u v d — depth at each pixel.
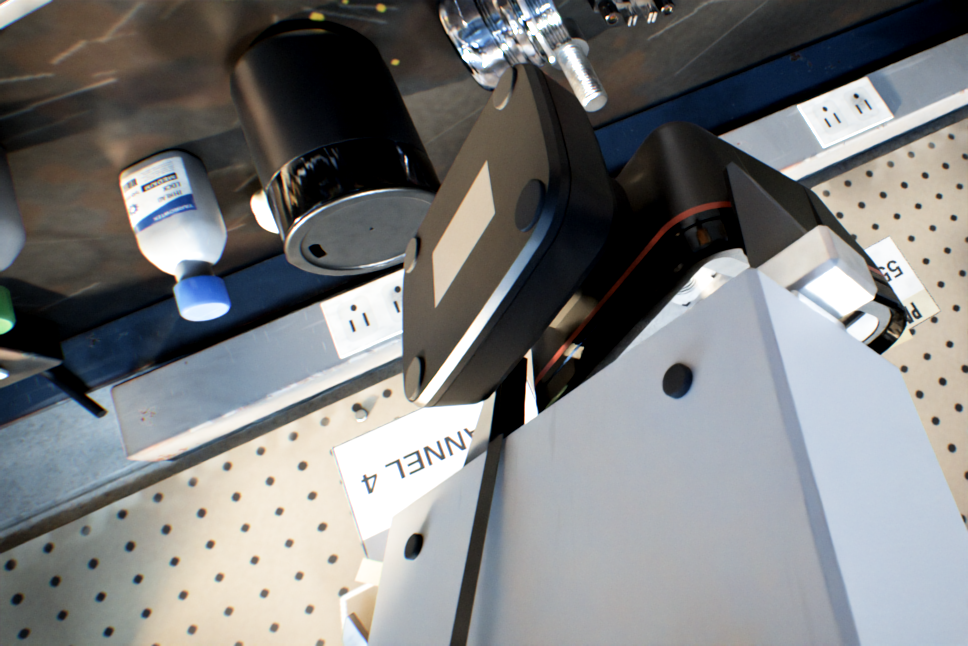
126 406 0.449
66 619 0.431
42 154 0.334
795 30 0.583
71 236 0.395
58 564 0.441
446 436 0.486
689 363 0.104
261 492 0.465
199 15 0.307
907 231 0.570
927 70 0.592
